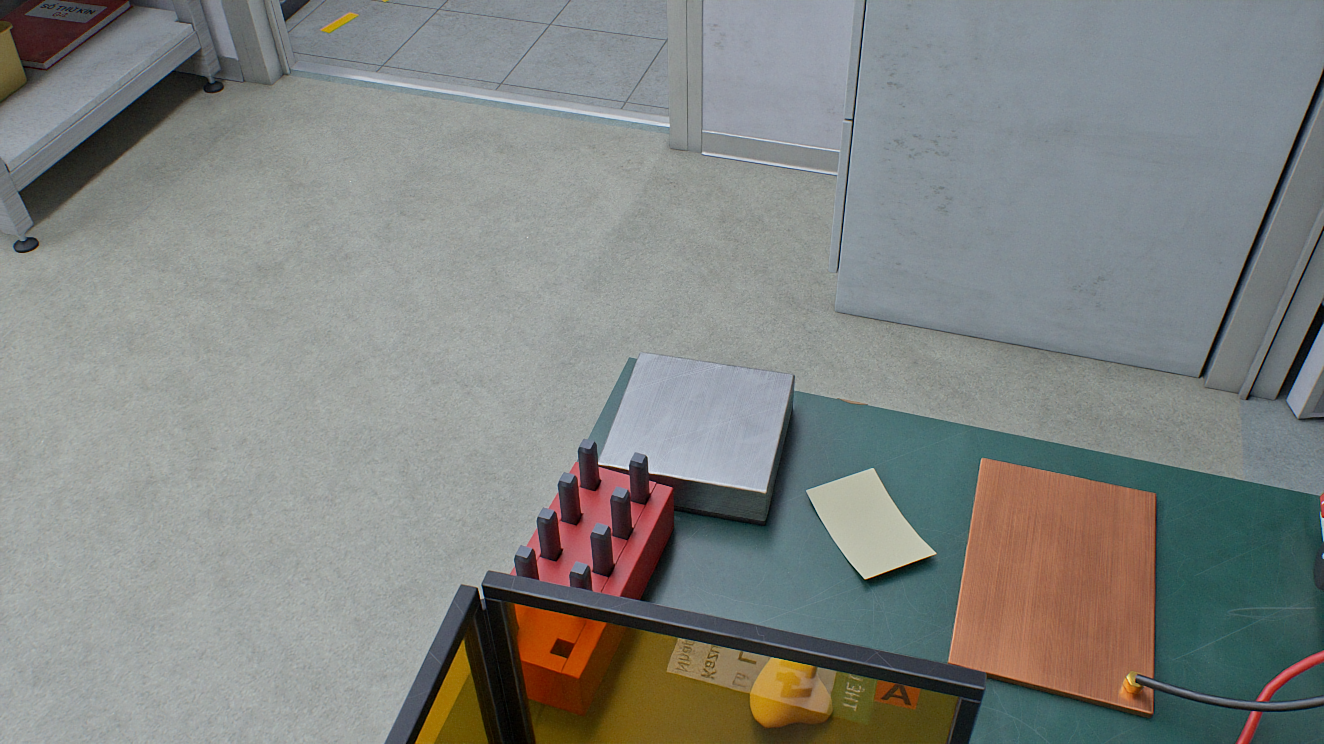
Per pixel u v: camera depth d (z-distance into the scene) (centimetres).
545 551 61.3
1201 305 182.2
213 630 158.8
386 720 148.4
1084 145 170.5
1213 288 179.6
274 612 160.8
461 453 182.0
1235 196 168.8
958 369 194.0
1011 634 61.2
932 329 201.3
